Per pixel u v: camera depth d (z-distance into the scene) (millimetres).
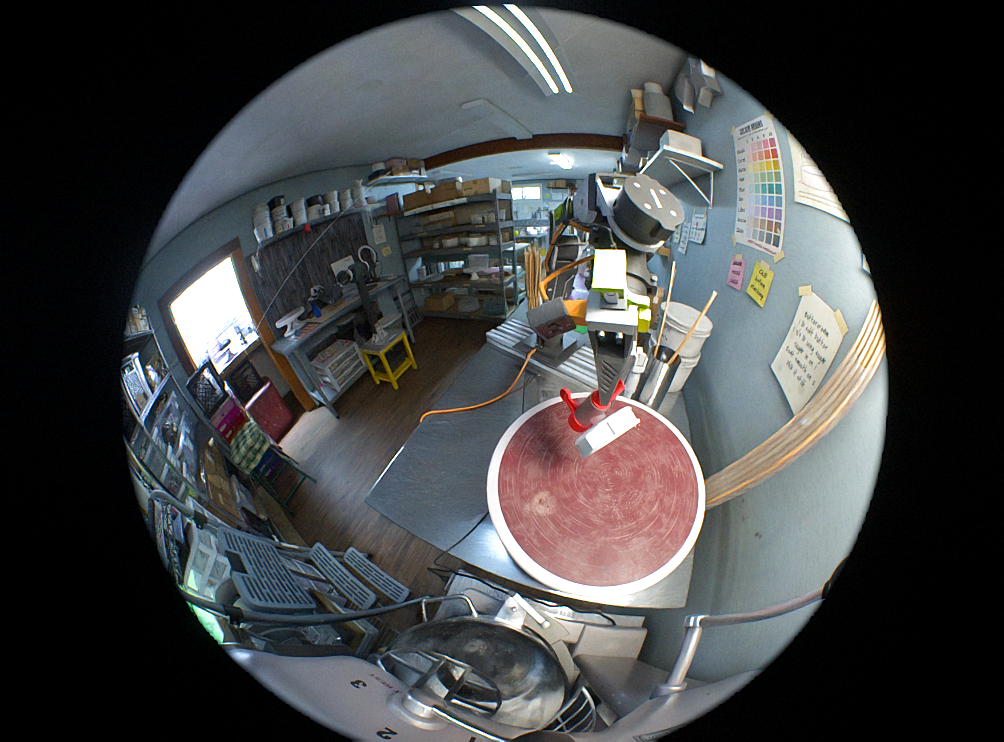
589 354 757
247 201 631
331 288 1957
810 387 150
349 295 1954
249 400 1382
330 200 1289
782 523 141
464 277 2923
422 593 906
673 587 260
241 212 639
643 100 384
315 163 942
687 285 835
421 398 2069
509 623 309
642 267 182
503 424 618
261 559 308
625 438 354
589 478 311
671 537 221
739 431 380
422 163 2087
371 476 1481
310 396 1938
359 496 1355
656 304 847
